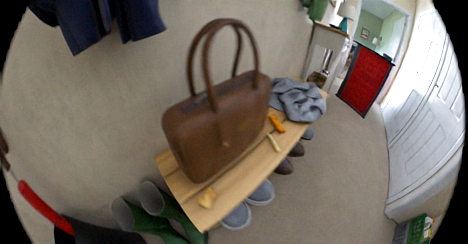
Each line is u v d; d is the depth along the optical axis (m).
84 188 0.200
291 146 0.402
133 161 0.322
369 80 0.979
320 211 0.564
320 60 1.231
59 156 0.121
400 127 0.676
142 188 0.367
